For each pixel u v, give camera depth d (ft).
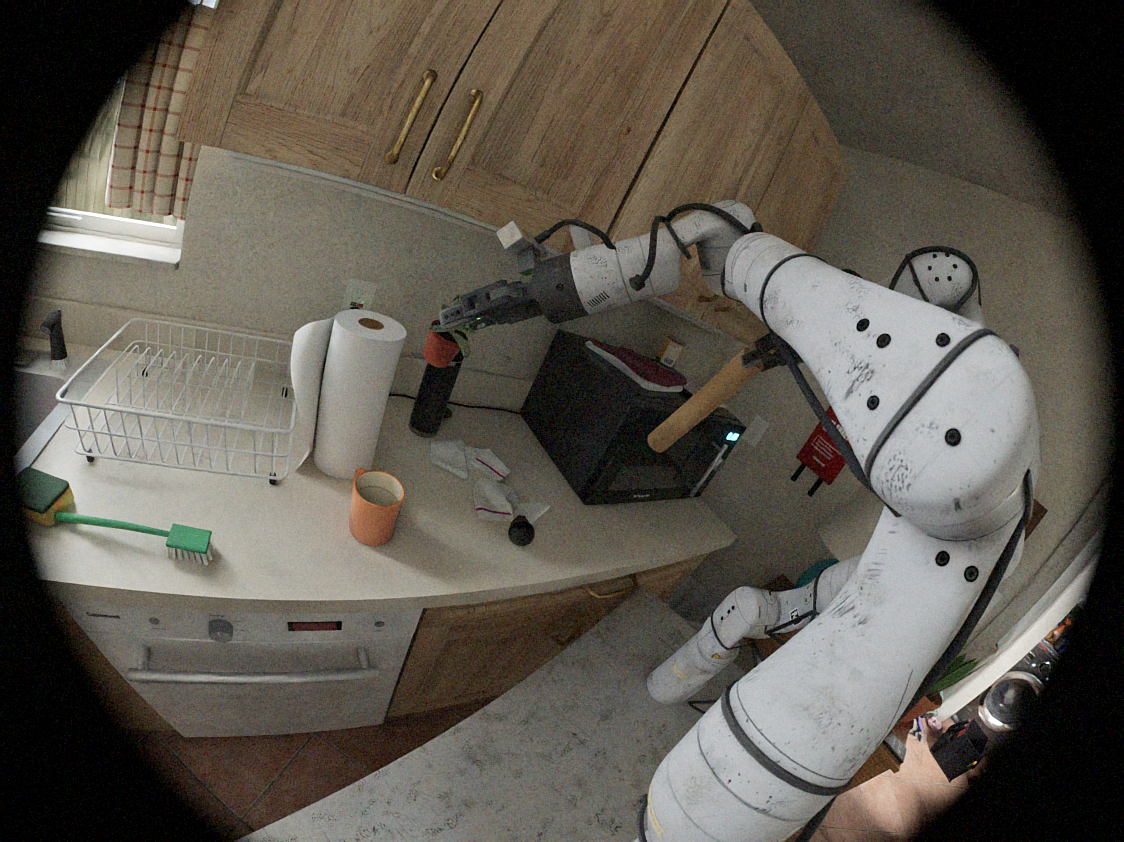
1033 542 1.956
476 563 2.070
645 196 2.143
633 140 1.890
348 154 1.321
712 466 3.360
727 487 5.122
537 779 1.445
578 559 2.464
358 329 1.789
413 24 1.095
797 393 4.475
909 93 2.147
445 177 1.599
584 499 2.957
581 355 3.193
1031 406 0.252
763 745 0.399
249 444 1.891
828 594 1.430
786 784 0.343
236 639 1.339
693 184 2.239
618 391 2.821
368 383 1.884
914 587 0.436
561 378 3.363
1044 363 2.042
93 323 1.479
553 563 2.337
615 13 1.374
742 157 2.268
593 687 2.123
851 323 0.529
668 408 2.852
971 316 0.985
